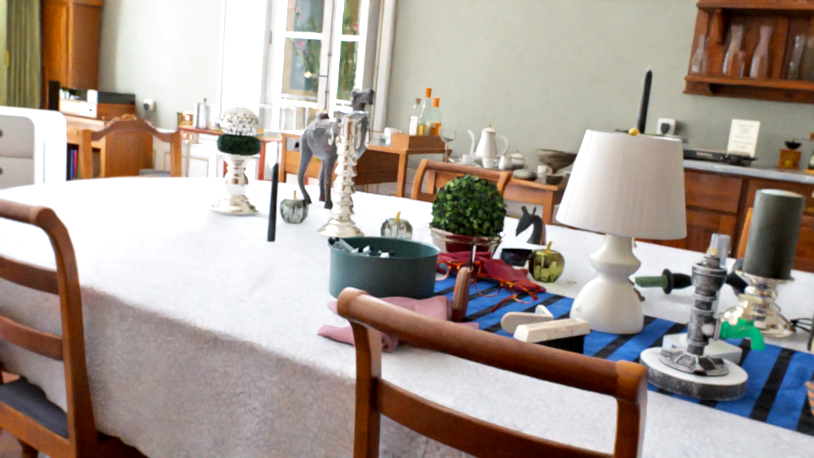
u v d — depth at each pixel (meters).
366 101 2.283
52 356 1.324
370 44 4.726
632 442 0.759
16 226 1.703
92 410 1.342
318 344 1.121
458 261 1.611
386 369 1.048
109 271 1.401
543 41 4.173
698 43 3.736
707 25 3.709
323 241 1.880
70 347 1.284
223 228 1.915
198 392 1.191
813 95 3.495
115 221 1.870
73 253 1.256
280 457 1.109
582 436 0.895
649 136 1.396
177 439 1.227
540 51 4.187
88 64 6.070
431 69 4.561
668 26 3.818
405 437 0.988
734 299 1.697
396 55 4.682
